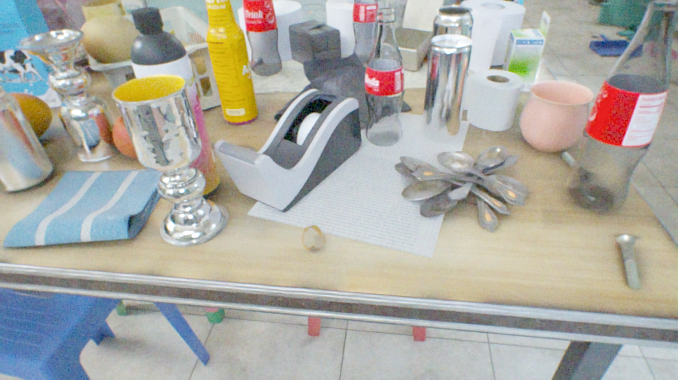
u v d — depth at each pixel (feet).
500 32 2.480
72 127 1.775
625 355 3.623
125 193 1.634
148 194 1.616
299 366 3.659
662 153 6.134
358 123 1.778
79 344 2.377
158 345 3.885
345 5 2.769
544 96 1.827
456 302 1.182
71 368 2.329
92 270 1.341
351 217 1.495
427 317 1.231
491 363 3.614
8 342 2.275
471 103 1.983
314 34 2.492
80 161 1.887
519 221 1.443
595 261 1.282
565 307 1.151
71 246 1.433
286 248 1.382
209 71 2.129
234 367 3.677
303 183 1.562
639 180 5.629
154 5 7.399
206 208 1.453
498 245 1.354
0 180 1.641
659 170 5.795
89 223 1.430
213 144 1.885
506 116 1.909
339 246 1.380
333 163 1.704
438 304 1.193
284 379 3.569
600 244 1.339
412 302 1.203
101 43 1.814
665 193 5.383
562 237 1.372
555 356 3.637
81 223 1.434
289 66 2.723
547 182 1.617
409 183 1.647
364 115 2.119
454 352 3.707
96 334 3.854
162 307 3.090
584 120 1.660
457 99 1.765
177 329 3.278
